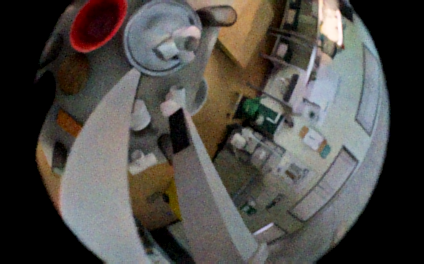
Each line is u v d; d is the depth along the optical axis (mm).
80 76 125
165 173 1811
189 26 256
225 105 1954
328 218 844
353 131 1101
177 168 69
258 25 1317
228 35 1131
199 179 59
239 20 1095
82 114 196
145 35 205
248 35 1309
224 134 2429
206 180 57
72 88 118
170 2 187
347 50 973
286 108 2130
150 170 1547
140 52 219
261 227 2262
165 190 2081
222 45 1204
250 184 2597
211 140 2213
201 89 951
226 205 53
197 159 65
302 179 1801
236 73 1735
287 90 1638
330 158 1455
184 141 73
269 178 2323
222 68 1505
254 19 1213
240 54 1402
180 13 221
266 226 2143
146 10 169
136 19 169
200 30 276
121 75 239
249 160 2267
